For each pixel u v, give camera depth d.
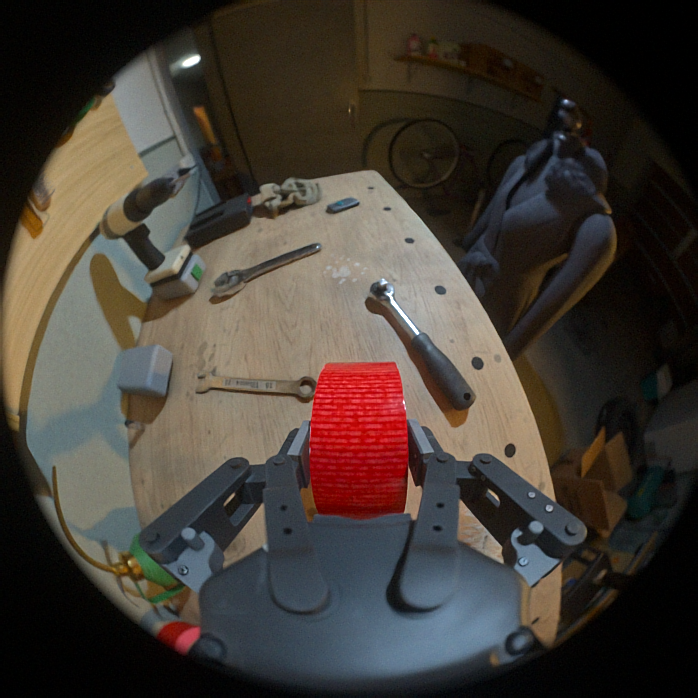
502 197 0.374
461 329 0.267
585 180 0.177
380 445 0.098
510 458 0.190
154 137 0.224
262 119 0.871
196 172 0.504
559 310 0.363
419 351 0.241
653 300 1.231
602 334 1.208
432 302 0.287
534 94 0.592
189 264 0.298
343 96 0.863
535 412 1.006
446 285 0.301
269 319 0.284
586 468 0.561
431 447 0.088
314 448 0.098
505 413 0.215
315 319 0.281
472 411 0.220
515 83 0.560
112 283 0.216
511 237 0.388
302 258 0.336
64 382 0.094
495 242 0.449
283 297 0.300
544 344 1.202
